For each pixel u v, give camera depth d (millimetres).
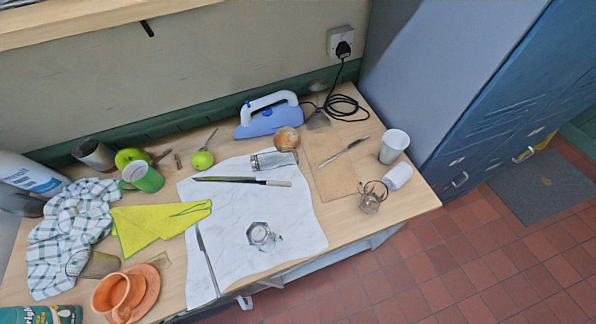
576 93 655
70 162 827
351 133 831
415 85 645
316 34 758
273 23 682
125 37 583
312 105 916
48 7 322
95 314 574
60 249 660
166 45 630
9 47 305
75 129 733
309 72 871
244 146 827
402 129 774
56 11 314
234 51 709
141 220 688
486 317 1248
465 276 1357
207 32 639
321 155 783
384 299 1320
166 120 804
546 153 1753
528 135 859
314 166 761
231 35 668
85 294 599
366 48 820
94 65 609
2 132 663
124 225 691
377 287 1352
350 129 841
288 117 808
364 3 730
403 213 665
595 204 1538
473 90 485
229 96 828
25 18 308
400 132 692
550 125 855
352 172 741
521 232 1468
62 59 574
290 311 1313
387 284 1358
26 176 664
